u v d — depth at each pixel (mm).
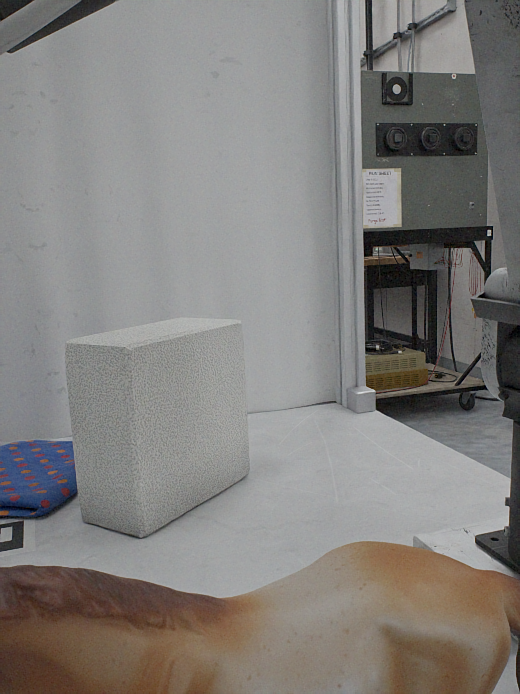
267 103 769
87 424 494
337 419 779
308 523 501
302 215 809
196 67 746
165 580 426
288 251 807
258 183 780
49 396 748
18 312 730
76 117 712
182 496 520
